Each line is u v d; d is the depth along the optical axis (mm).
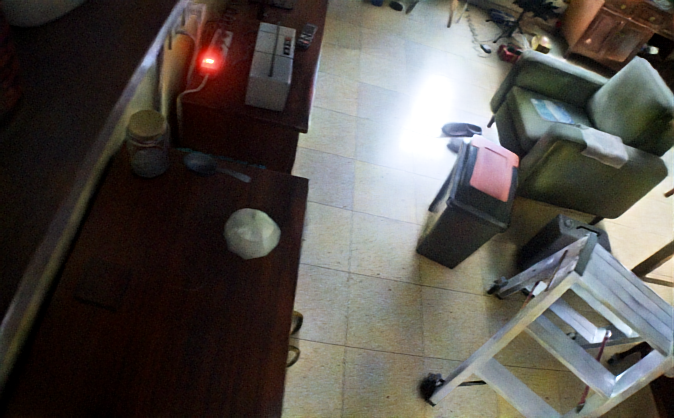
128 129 824
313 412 1551
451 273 2100
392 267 2029
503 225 1754
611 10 3481
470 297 2047
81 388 647
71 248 810
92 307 728
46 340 672
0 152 277
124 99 348
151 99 1160
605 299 1249
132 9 407
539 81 2497
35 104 309
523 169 2243
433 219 2092
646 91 2140
